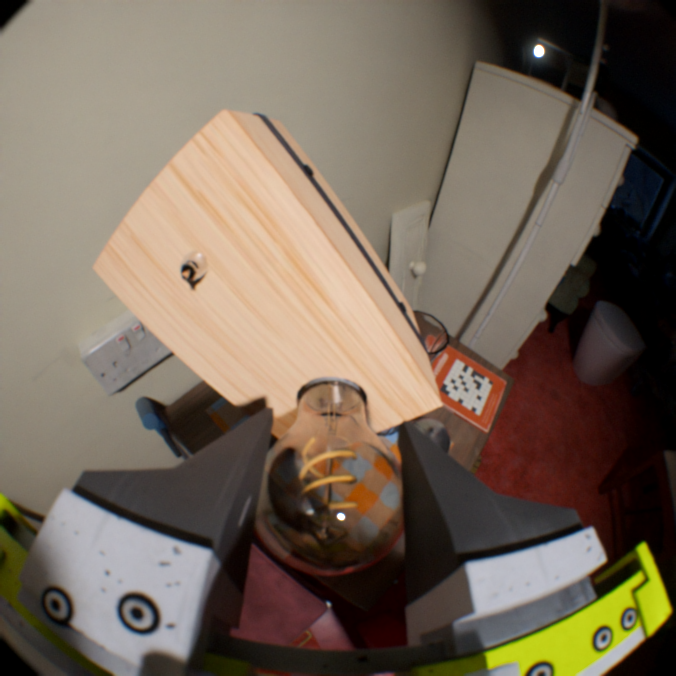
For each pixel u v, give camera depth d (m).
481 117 0.630
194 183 0.081
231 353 0.123
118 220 0.244
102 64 0.115
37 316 0.201
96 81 0.124
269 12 0.190
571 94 0.648
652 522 0.764
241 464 0.066
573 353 1.598
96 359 0.274
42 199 0.152
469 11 0.375
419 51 0.401
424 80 0.478
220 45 0.192
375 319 0.114
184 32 0.151
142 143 0.213
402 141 0.574
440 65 0.474
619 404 1.348
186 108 0.224
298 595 0.489
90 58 0.100
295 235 0.094
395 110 0.486
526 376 1.414
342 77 0.344
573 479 1.017
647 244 2.201
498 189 0.730
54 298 0.215
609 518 0.850
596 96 0.399
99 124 0.160
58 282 0.212
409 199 0.771
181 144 0.251
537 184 0.641
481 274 0.923
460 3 0.339
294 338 0.119
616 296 2.356
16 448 0.204
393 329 0.119
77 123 0.139
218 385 0.135
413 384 0.135
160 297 0.106
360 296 0.108
